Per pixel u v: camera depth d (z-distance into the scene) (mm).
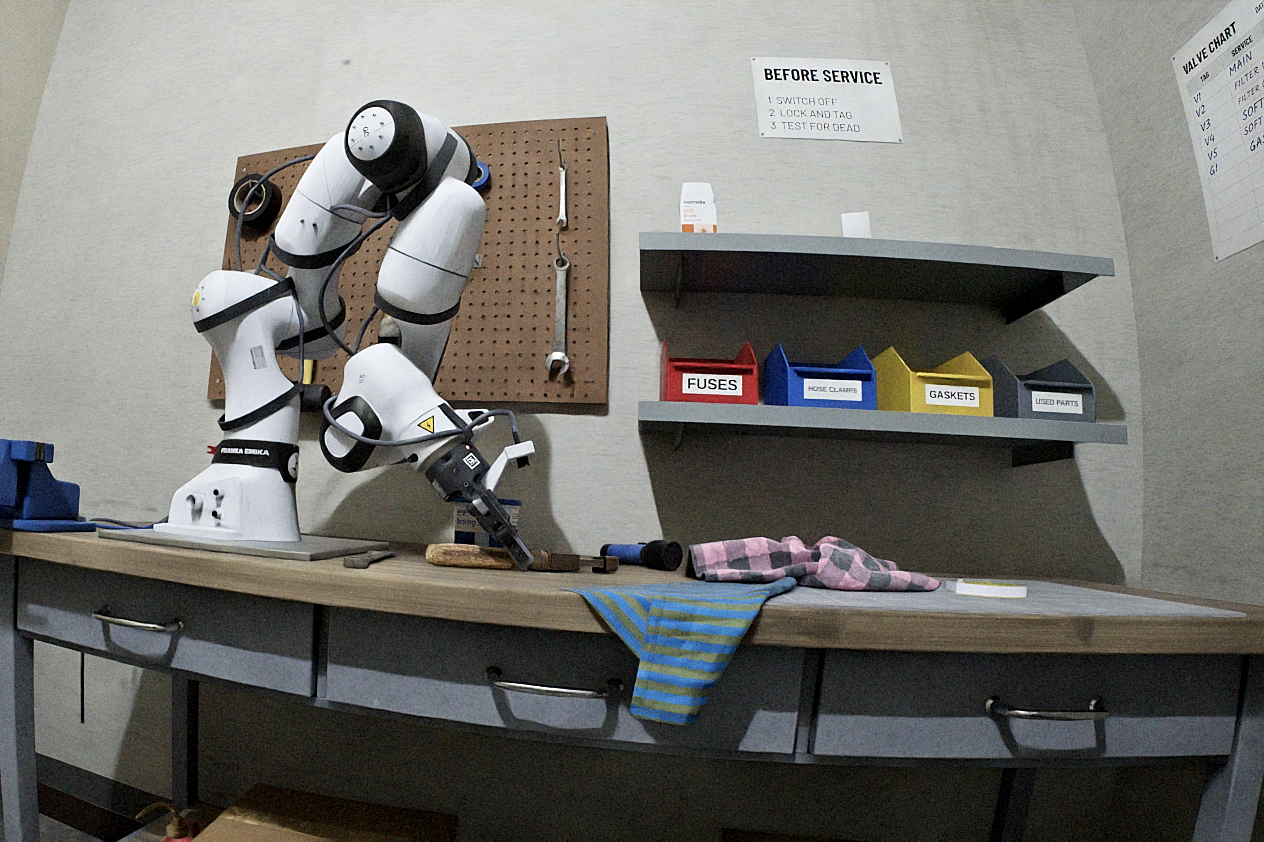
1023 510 984
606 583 740
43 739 1621
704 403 955
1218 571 703
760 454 1149
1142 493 902
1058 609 511
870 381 889
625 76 1265
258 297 922
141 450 1561
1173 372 821
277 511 945
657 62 1245
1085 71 951
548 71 1317
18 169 1780
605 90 1276
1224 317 694
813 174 1139
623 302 1243
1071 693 514
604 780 1190
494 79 1353
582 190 1256
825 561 707
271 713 1410
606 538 1225
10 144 1735
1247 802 428
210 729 1455
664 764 1159
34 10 1711
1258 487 633
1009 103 1009
